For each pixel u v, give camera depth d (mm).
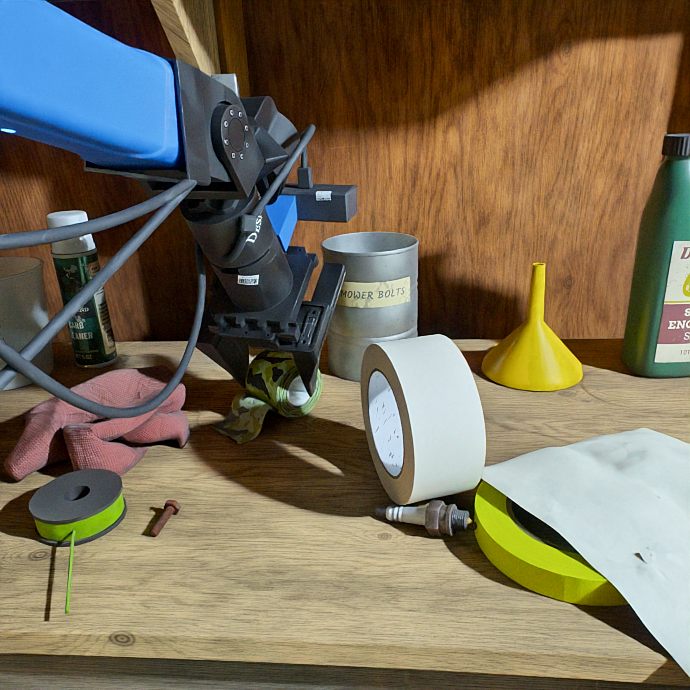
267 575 388
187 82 341
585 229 778
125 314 881
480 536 400
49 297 881
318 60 733
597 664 327
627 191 757
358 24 715
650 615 333
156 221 320
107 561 407
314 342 499
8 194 830
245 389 641
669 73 706
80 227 258
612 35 697
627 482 424
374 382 468
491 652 331
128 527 439
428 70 726
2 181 824
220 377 673
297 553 405
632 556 359
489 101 733
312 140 768
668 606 338
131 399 558
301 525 432
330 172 780
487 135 747
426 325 845
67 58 276
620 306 811
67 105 278
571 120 733
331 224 805
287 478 486
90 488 447
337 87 742
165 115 334
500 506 411
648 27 691
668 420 546
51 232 244
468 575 380
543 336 621
